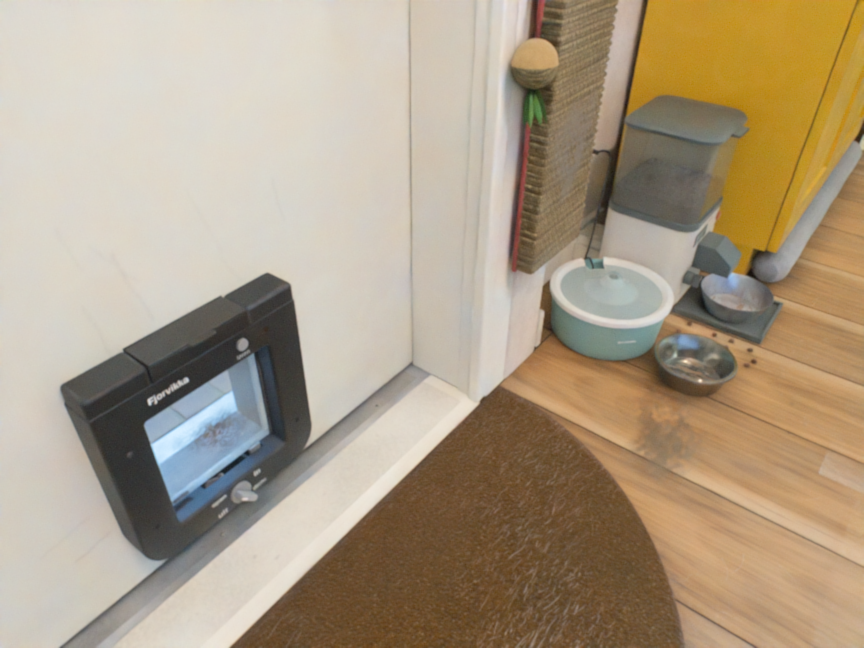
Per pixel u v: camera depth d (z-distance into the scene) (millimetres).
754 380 1050
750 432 958
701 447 934
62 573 655
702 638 712
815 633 718
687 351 1086
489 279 867
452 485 860
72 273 544
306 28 641
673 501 858
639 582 751
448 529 805
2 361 525
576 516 823
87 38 484
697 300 1221
